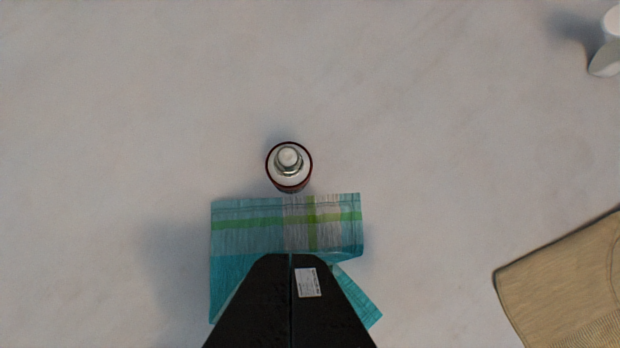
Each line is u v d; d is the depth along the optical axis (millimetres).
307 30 339
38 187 315
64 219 312
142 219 313
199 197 317
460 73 337
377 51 338
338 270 310
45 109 324
